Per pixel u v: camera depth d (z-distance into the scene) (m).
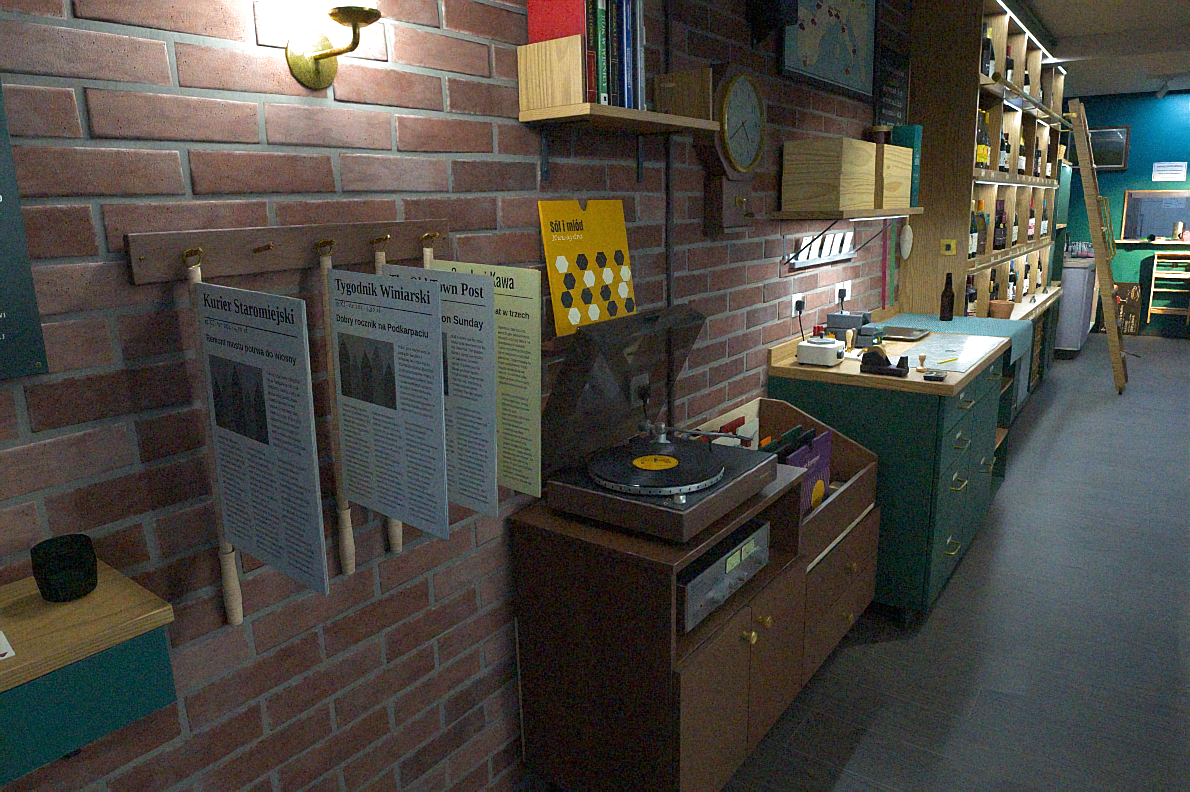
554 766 1.830
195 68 1.097
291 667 1.346
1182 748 2.039
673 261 2.170
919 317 3.826
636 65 1.669
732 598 1.826
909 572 2.632
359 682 1.475
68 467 1.026
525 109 1.618
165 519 1.139
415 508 1.239
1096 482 4.029
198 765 1.223
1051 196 6.156
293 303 0.944
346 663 1.441
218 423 1.125
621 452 1.808
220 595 1.224
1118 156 8.077
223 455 1.135
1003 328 3.441
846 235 3.194
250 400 1.054
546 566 1.707
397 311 1.168
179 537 1.160
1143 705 2.229
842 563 2.296
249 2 1.148
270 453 1.050
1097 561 3.149
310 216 1.274
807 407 2.740
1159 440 4.684
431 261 1.423
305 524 1.031
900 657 2.540
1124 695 2.281
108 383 1.055
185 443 1.152
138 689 0.901
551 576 1.704
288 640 1.338
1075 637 2.605
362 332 1.231
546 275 1.768
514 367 1.349
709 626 1.706
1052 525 3.518
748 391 2.693
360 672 1.471
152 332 1.095
